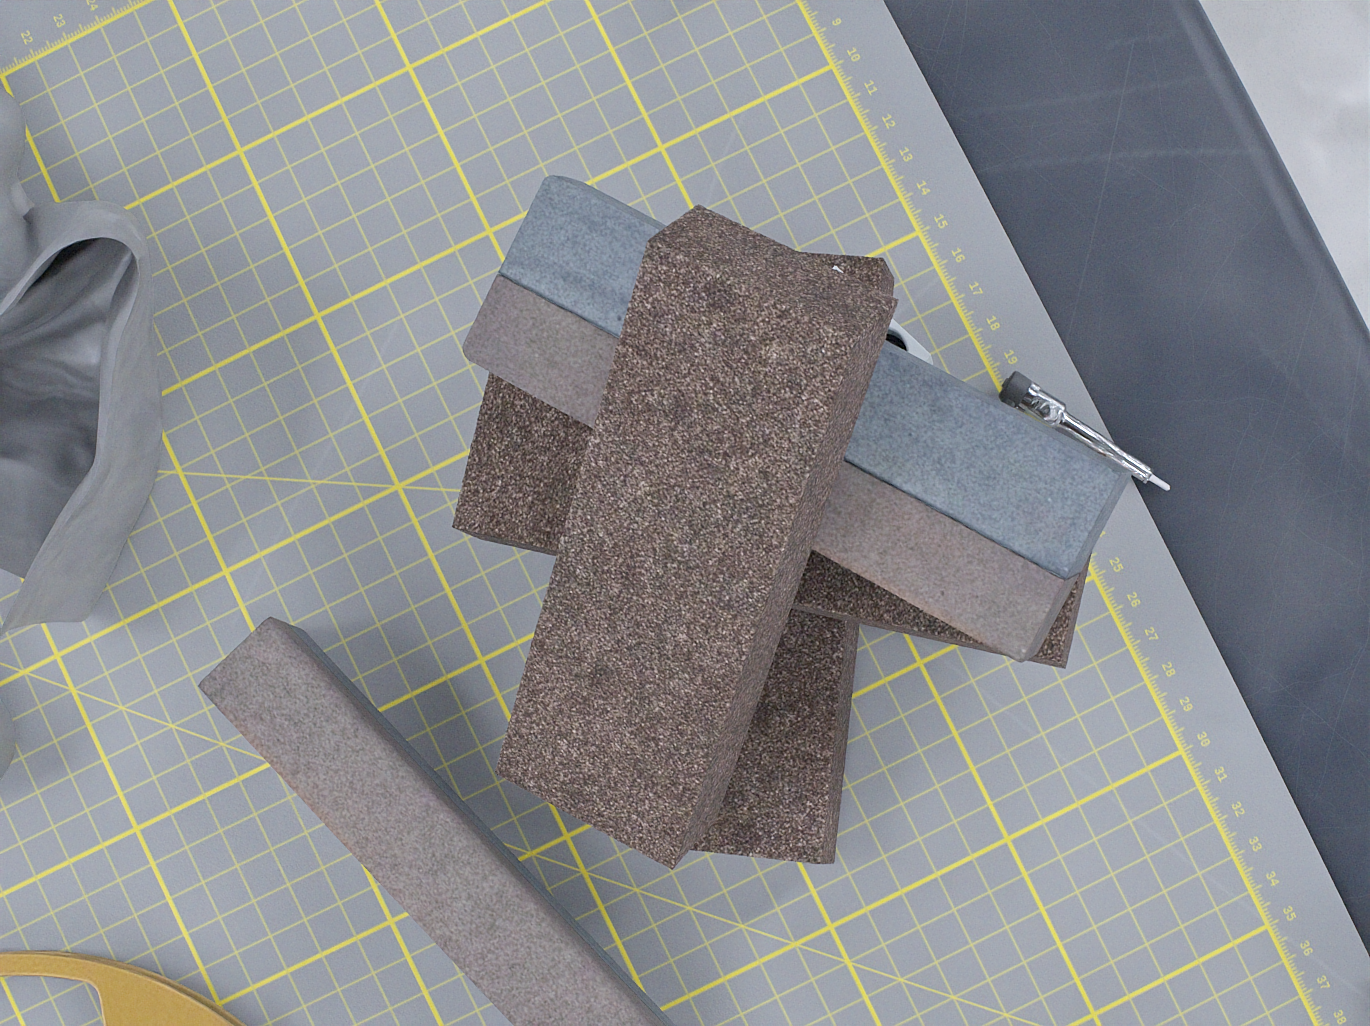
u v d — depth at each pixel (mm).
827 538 611
